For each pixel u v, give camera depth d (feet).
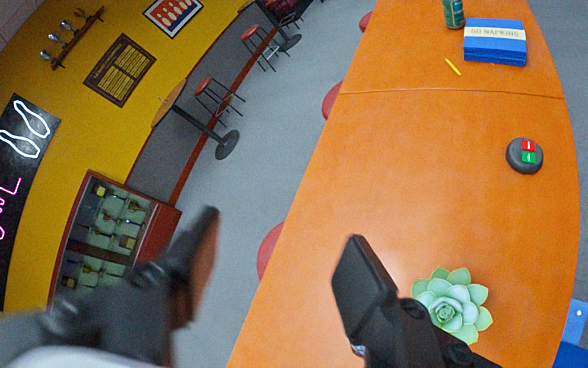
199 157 11.531
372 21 2.366
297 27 11.727
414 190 1.345
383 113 1.715
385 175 1.503
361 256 0.270
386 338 0.199
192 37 9.625
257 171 7.989
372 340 0.210
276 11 12.613
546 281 0.715
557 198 0.800
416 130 1.490
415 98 1.593
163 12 7.969
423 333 0.166
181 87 7.096
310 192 1.813
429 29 1.786
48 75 5.018
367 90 1.916
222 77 11.714
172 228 9.872
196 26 9.574
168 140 10.171
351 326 0.246
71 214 6.146
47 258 6.091
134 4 6.766
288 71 9.994
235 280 6.518
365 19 4.146
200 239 0.215
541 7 2.869
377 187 1.503
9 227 4.643
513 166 0.988
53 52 4.861
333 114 2.030
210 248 0.254
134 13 6.953
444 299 0.768
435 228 1.184
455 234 1.104
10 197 4.634
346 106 1.979
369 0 9.224
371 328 0.215
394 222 1.343
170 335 0.171
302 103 8.197
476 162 1.165
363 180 1.586
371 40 2.202
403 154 1.482
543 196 0.857
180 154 10.850
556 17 2.573
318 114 7.418
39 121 5.204
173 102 6.793
